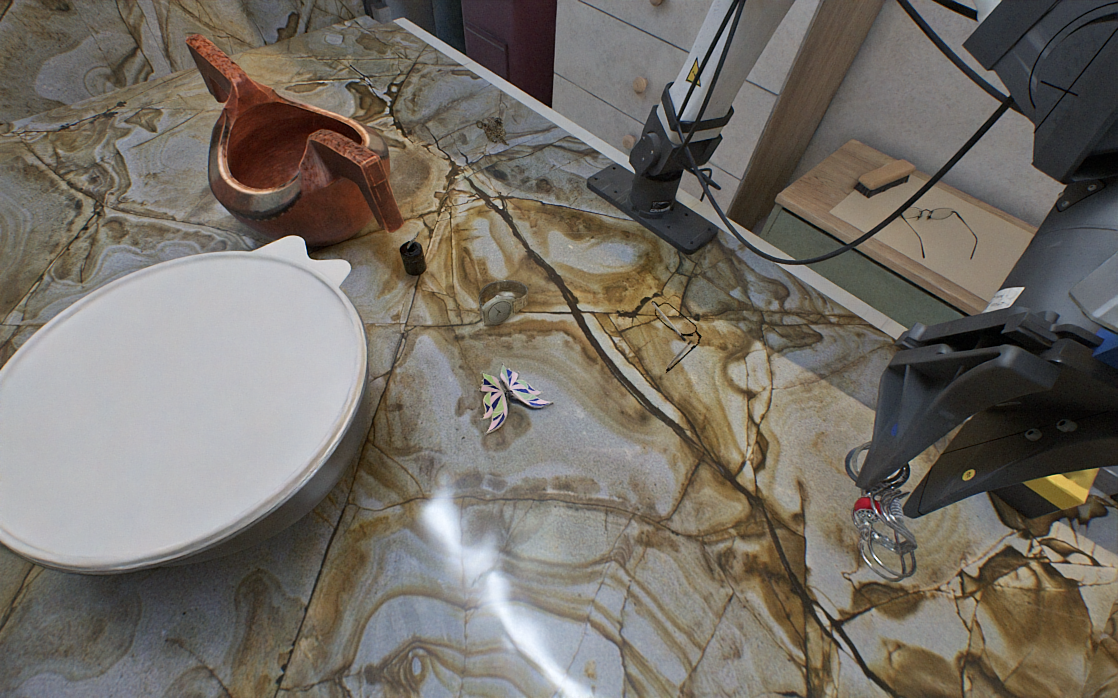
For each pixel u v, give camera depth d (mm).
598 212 685
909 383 274
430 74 885
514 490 457
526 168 737
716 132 543
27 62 731
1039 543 446
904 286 1019
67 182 683
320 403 337
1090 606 417
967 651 395
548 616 399
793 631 399
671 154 550
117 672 368
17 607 390
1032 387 203
